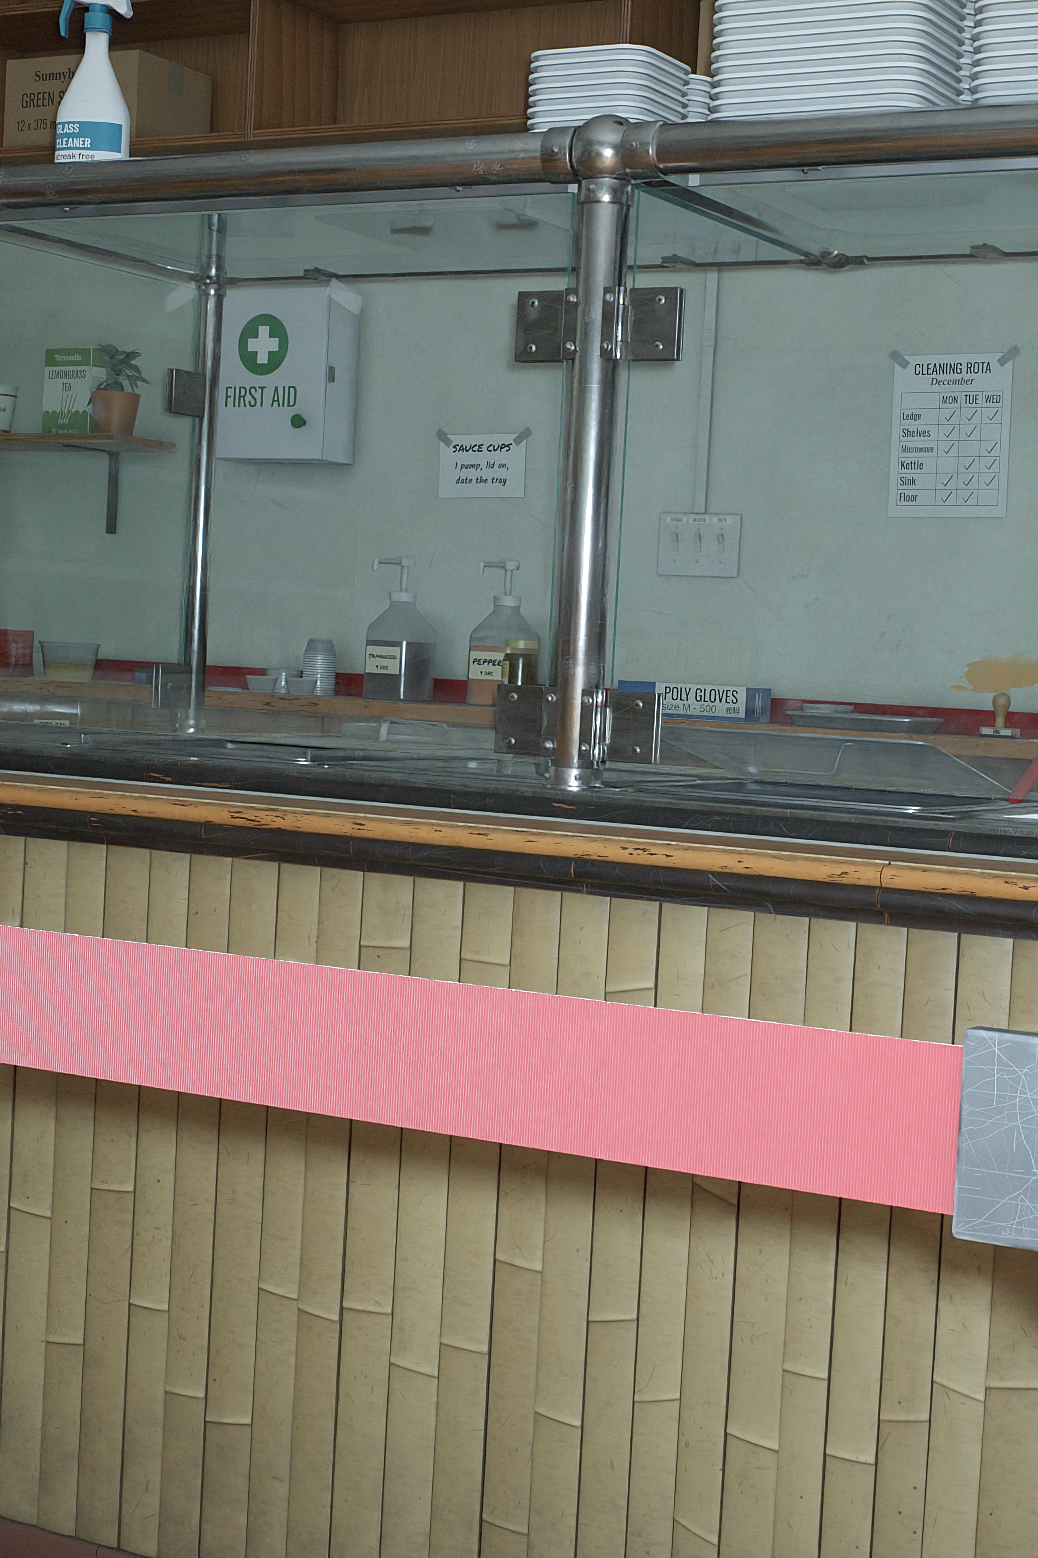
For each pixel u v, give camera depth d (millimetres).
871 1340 2278
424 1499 2514
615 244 2592
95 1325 2711
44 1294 2749
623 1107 786
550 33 4854
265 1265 2604
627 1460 2402
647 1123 782
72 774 2872
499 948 2462
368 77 5057
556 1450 2437
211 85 5224
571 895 2422
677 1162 777
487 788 2640
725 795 2620
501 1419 2468
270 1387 2602
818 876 2254
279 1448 2598
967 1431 2235
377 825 2481
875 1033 2271
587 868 2362
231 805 2585
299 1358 2584
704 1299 2358
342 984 836
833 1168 752
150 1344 2677
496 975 2465
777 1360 2325
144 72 5032
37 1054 900
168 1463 2667
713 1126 771
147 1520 2682
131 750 2996
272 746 3208
